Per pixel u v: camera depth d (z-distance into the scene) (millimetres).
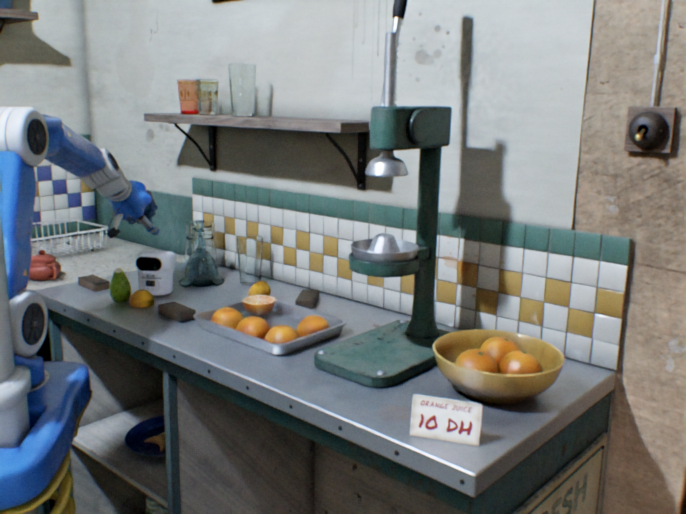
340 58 1605
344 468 1780
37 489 956
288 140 1763
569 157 1275
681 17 1122
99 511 1975
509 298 1394
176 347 1360
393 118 1172
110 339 1588
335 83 1626
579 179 1274
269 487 1736
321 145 1688
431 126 1251
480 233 1419
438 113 1261
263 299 1546
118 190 1547
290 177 1779
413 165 1512
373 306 1643
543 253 1330
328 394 1152
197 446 1536
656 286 1212
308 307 1612
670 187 1171
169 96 2074
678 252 1180
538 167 1318
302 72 1693
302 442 1804
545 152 1304
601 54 1215
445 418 1004
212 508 1601
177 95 2047
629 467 1298
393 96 1185
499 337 1213
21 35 2190
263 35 1764
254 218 1889
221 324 1451
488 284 1422
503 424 1057
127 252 2181
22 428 1015
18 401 986
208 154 1993
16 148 1115
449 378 1130
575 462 1168
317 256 1746
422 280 1351
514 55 1316
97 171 1478
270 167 1824
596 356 1292
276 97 1767
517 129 1335
